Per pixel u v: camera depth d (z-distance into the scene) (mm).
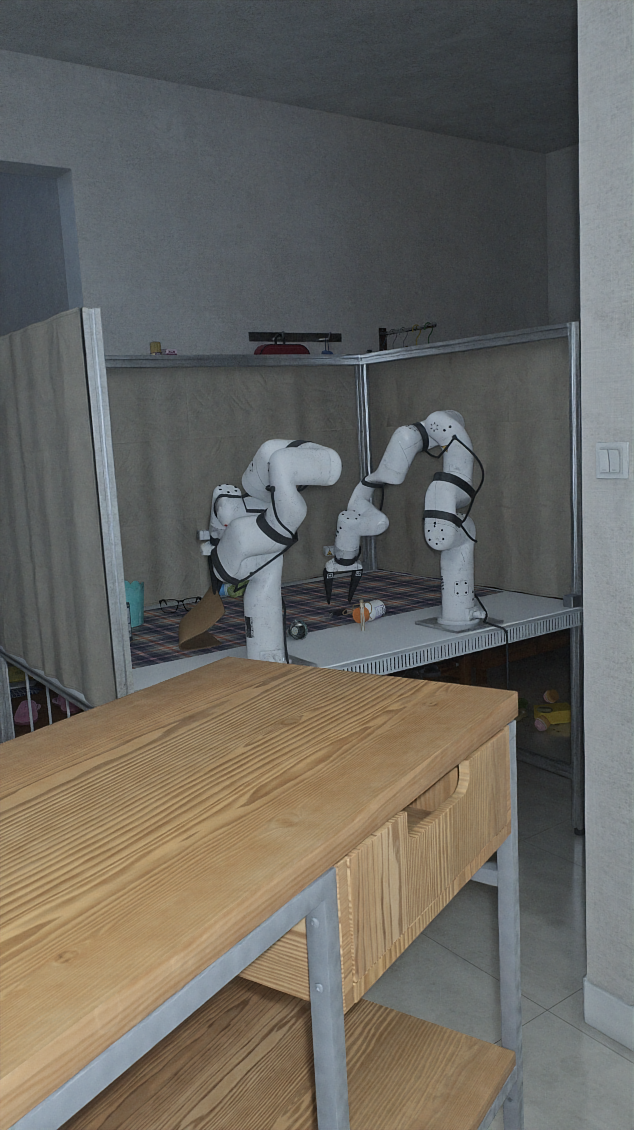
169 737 1108
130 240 3587
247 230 3892
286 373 3408
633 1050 1925
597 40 1690
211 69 3522
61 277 3639
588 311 1785
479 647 2517
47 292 3780
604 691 1876
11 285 4118
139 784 964
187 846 815
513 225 4839
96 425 1868
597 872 1954
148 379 3107
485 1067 1236
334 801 894
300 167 4021
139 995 626
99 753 1065
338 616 2828
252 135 3865
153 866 780
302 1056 1277
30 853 817
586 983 2007
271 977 906
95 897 733
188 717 1181
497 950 2317
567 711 3959
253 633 2228
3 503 2456
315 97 3886
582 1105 1786
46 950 661
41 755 1069
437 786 1217
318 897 814
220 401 3265
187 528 3240
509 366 2969
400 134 4334
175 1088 1228
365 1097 1193
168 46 3290
